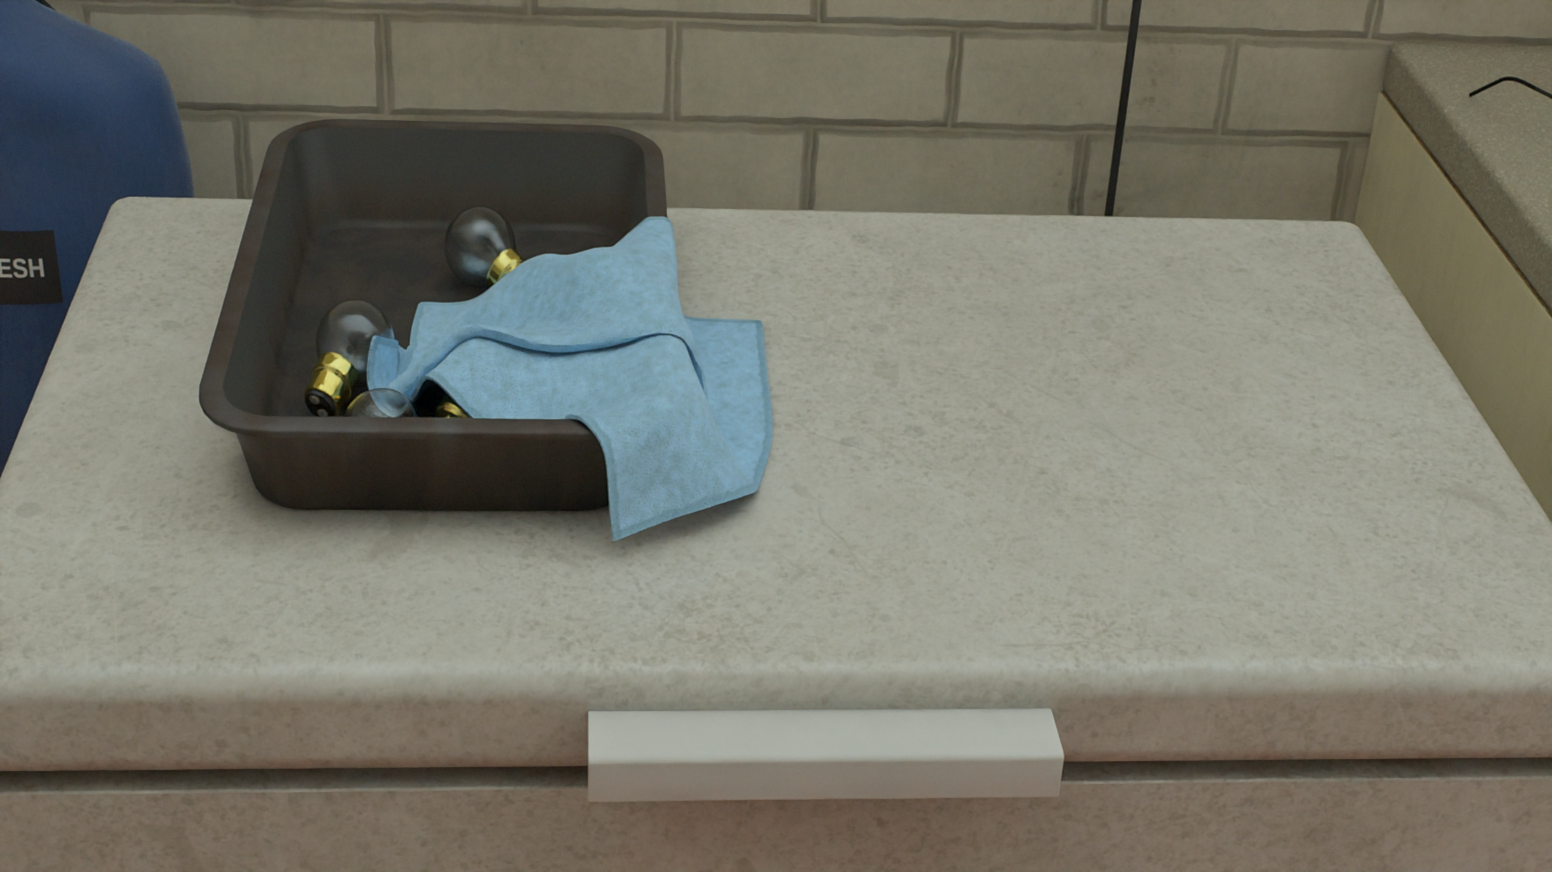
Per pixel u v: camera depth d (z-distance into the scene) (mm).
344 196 1375
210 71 1569
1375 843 1124
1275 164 1685
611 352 1166
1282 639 1083
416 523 1116
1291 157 1684
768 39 1598
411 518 1120
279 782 1046
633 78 1602
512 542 1108
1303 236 1467
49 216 1448
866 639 1060
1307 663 1070
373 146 1368
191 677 1007
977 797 1035
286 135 1346
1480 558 1155
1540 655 1087
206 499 1122
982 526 1149
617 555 1105
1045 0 1603
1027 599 1097
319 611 1049
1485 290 1464
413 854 1068
